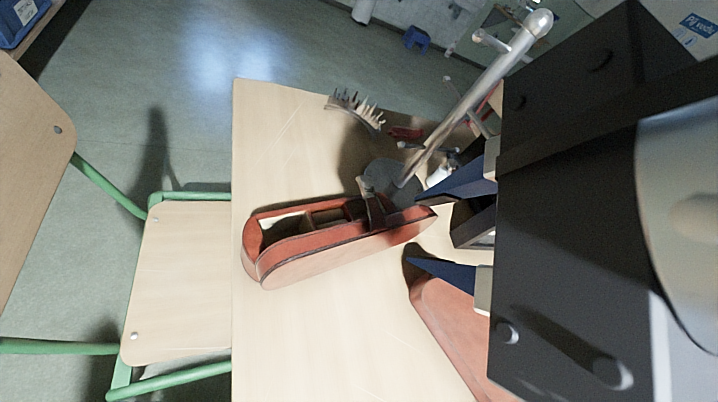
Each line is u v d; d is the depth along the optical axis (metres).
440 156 0.693
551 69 0.080
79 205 0.861
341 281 0.367
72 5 1.346
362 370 0.313
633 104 0.051
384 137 0.627
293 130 0.502
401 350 0.348
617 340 0.051
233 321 0.285
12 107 0.287
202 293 0.519
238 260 0.323
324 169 0.478
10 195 0.276
